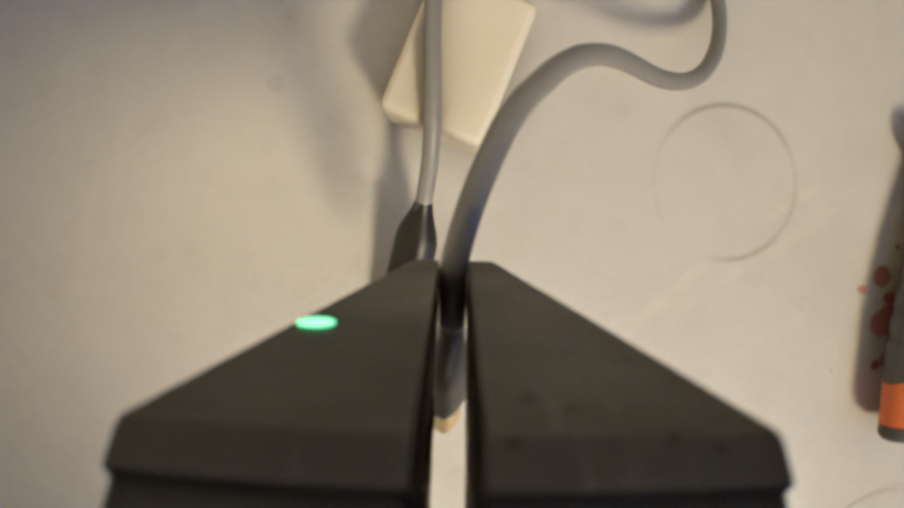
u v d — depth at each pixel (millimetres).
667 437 53
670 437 53
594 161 244
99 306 244
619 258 246
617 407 60
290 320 245
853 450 253
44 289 243
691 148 245
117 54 239
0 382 244
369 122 242
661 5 242
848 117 245
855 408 252
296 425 54
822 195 247
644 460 52
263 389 62
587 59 148
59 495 247
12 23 237
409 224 222
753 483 50
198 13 239
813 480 253
